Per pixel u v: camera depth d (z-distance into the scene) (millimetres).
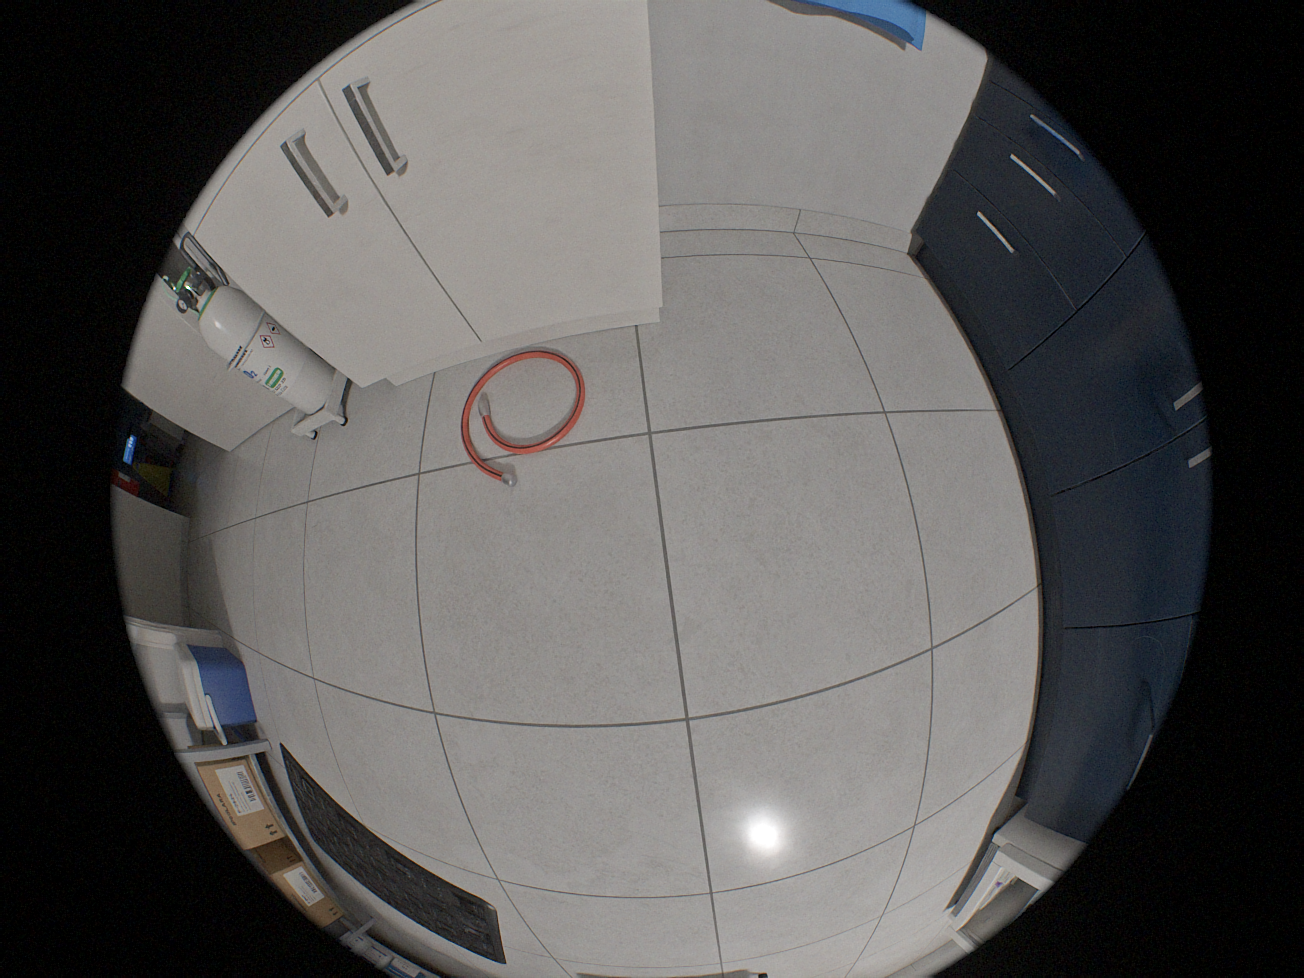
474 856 335
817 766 393
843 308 604
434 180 192
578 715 432
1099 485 239
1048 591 403
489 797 385
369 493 531
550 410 554
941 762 362
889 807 349
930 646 431
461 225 264
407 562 495
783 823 365
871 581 467
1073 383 271
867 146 374
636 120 187
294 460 568
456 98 106
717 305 604
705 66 245
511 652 458
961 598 447
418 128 120
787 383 555
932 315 609
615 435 538
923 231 545
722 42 182
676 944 255
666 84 290
